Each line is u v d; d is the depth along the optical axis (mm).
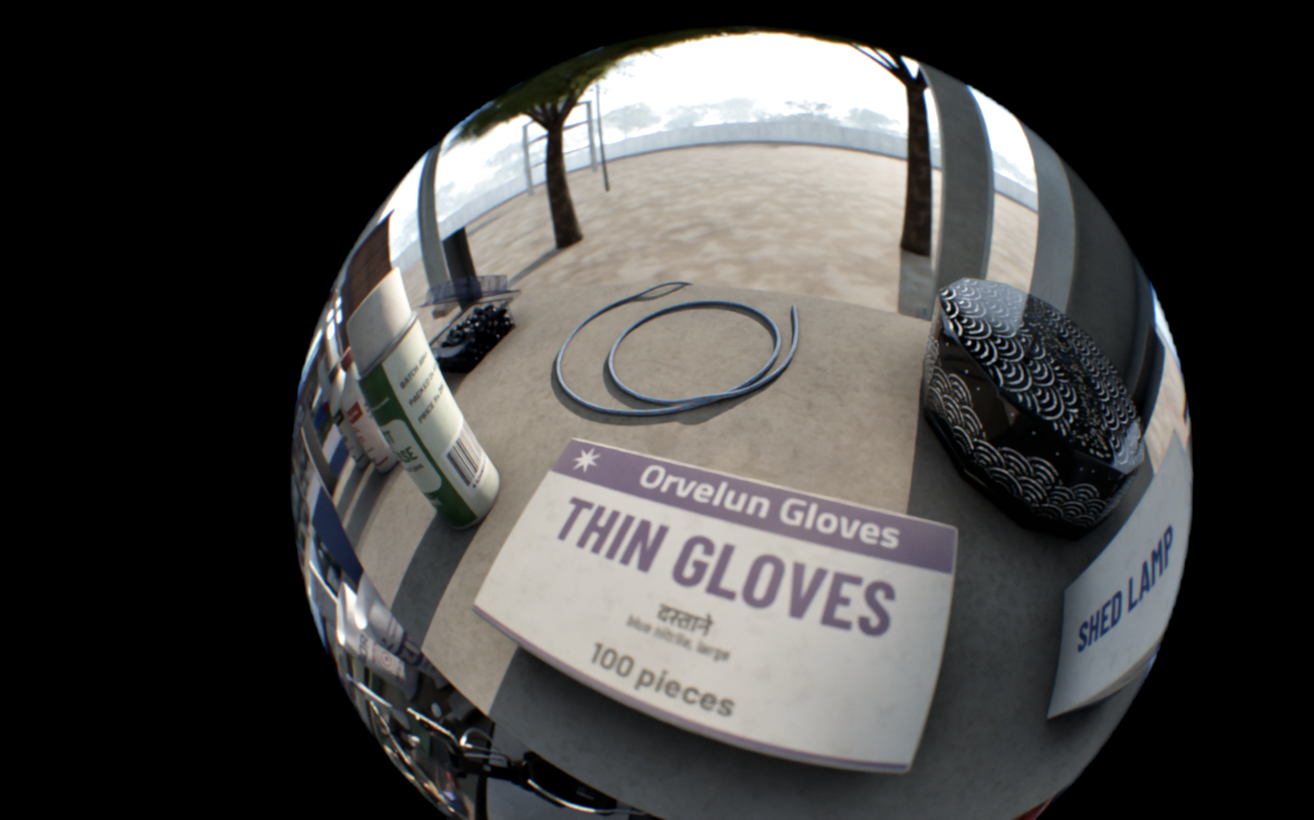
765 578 172
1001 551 230
